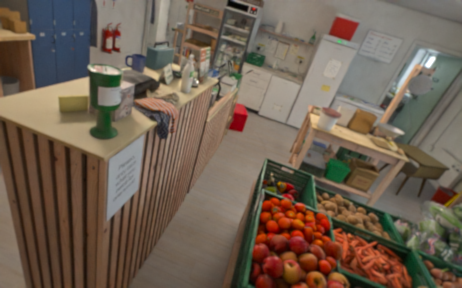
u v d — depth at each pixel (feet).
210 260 6.237
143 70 4.966
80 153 2.637
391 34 14.433
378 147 9.142
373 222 6.050
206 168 9.620
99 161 2.643
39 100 3.031
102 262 3.414
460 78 14.473
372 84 15.741
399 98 9.368
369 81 15.716
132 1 15.790
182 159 5.668
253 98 15.936
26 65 9.090
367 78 15.676
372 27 14.531
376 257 4.451
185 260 6.056
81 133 2.677
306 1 14.850
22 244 3.757
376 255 4.690
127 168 3.092
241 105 13.967
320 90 14.669
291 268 2.978
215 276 5.906
